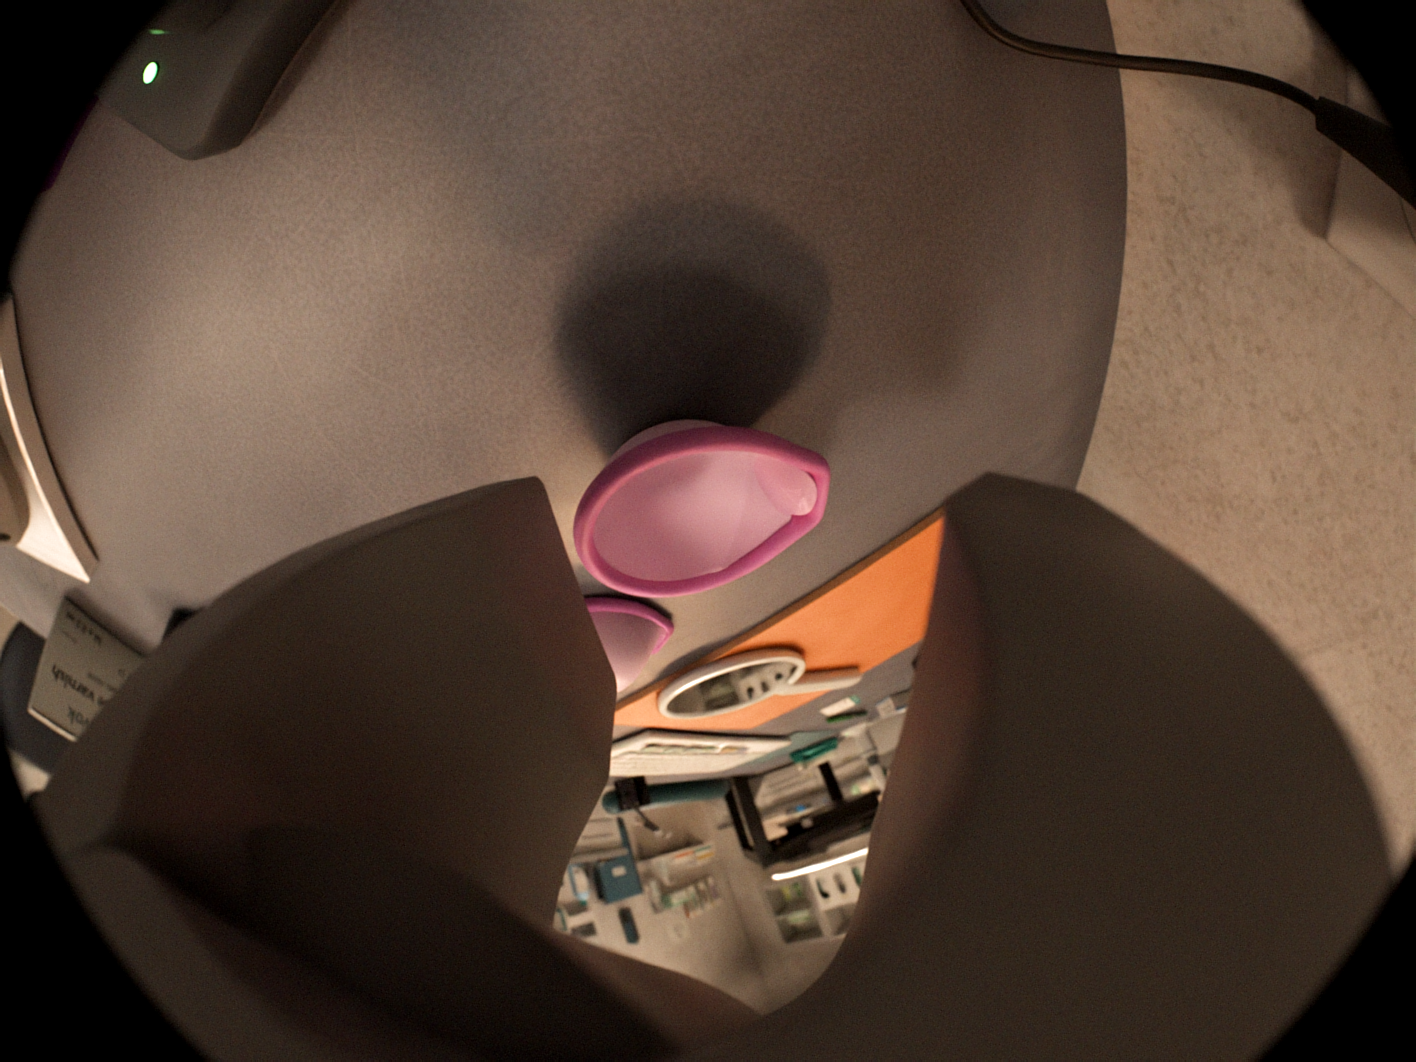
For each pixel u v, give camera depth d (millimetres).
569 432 117
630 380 111
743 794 1314
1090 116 70
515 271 80
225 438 68
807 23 52
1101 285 128
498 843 51
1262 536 102
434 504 57
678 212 82
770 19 51
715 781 915
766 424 138
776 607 243
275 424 75
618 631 178
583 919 1625
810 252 97
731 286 99
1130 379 162
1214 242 70
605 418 117
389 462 101
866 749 800
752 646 261
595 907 1787
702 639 245
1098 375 176
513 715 59
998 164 85
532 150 62
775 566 207
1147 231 98
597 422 117
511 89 50
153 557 70
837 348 123
